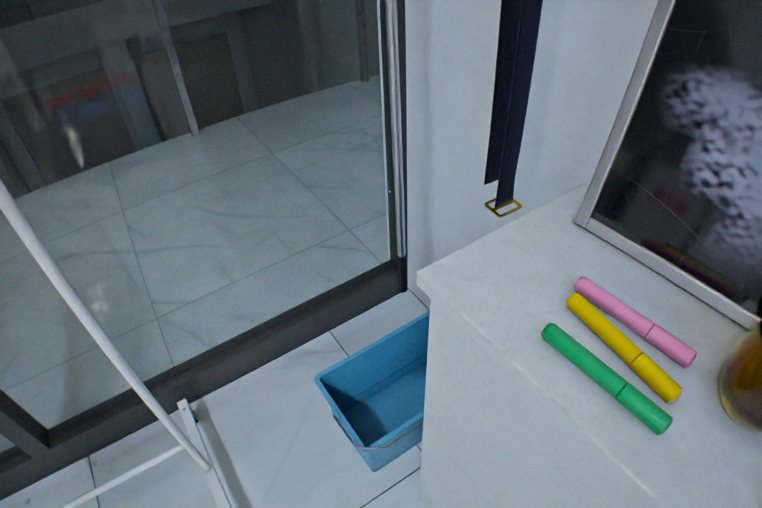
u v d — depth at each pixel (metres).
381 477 1.074
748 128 0.350
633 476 0.302
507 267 0.471
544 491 0.453
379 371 1.184
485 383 0.469
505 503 0.558
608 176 0.472
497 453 0.515
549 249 0.489
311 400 1.242
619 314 0.401
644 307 0.421
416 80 1.014
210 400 1.246
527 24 0.570
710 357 0.372
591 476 0.367
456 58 0.871
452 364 0.520
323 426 1.182
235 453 1.127
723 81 0.355
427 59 0.948
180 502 1.027
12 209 0.468
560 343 0.379
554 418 0.362
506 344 0.398
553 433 0.394
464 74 0.873
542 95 0.733
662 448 0.315
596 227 0.495
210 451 1.130
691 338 0.390
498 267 0.471
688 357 0.357
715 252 0.400
